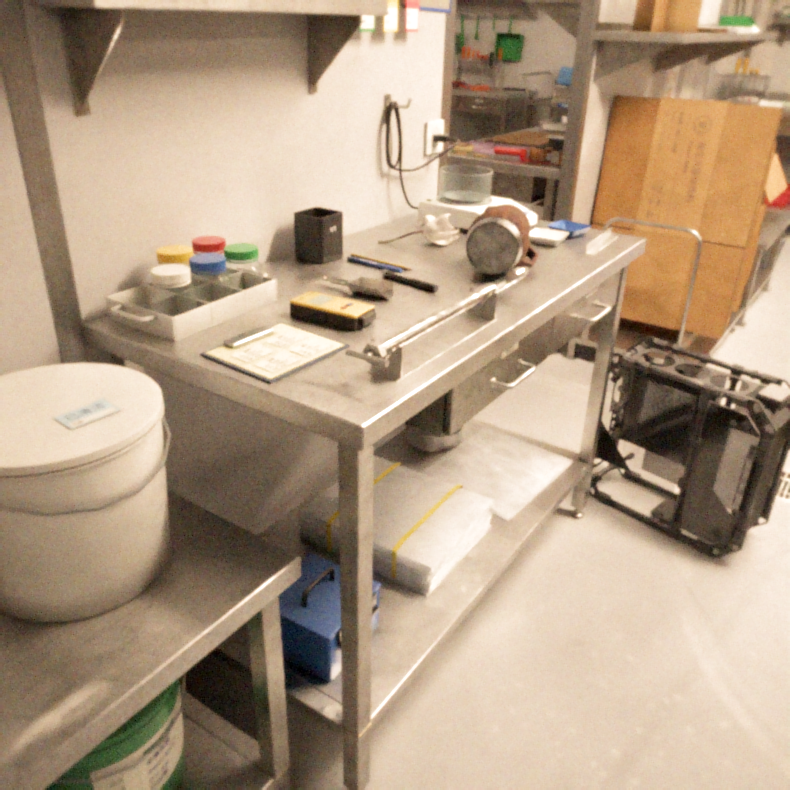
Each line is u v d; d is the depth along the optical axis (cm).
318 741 151.4
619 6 283.4
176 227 137.3
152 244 133.9
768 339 351.9
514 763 148.0
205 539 114.3
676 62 333.7
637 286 318.1
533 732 154.5
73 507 89.8
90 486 89.9
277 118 150.9
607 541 212.0
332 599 143.2
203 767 131.4
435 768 146.6
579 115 282.8
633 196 308.8
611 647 176.1
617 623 183.2
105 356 132.2
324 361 114.3
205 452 160.9
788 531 218.2
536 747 151.4
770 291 415.8
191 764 131.8
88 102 115.6
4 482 85.8
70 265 121.6
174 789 125.1
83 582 95.7
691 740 153.7
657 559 205.4
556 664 171.0
